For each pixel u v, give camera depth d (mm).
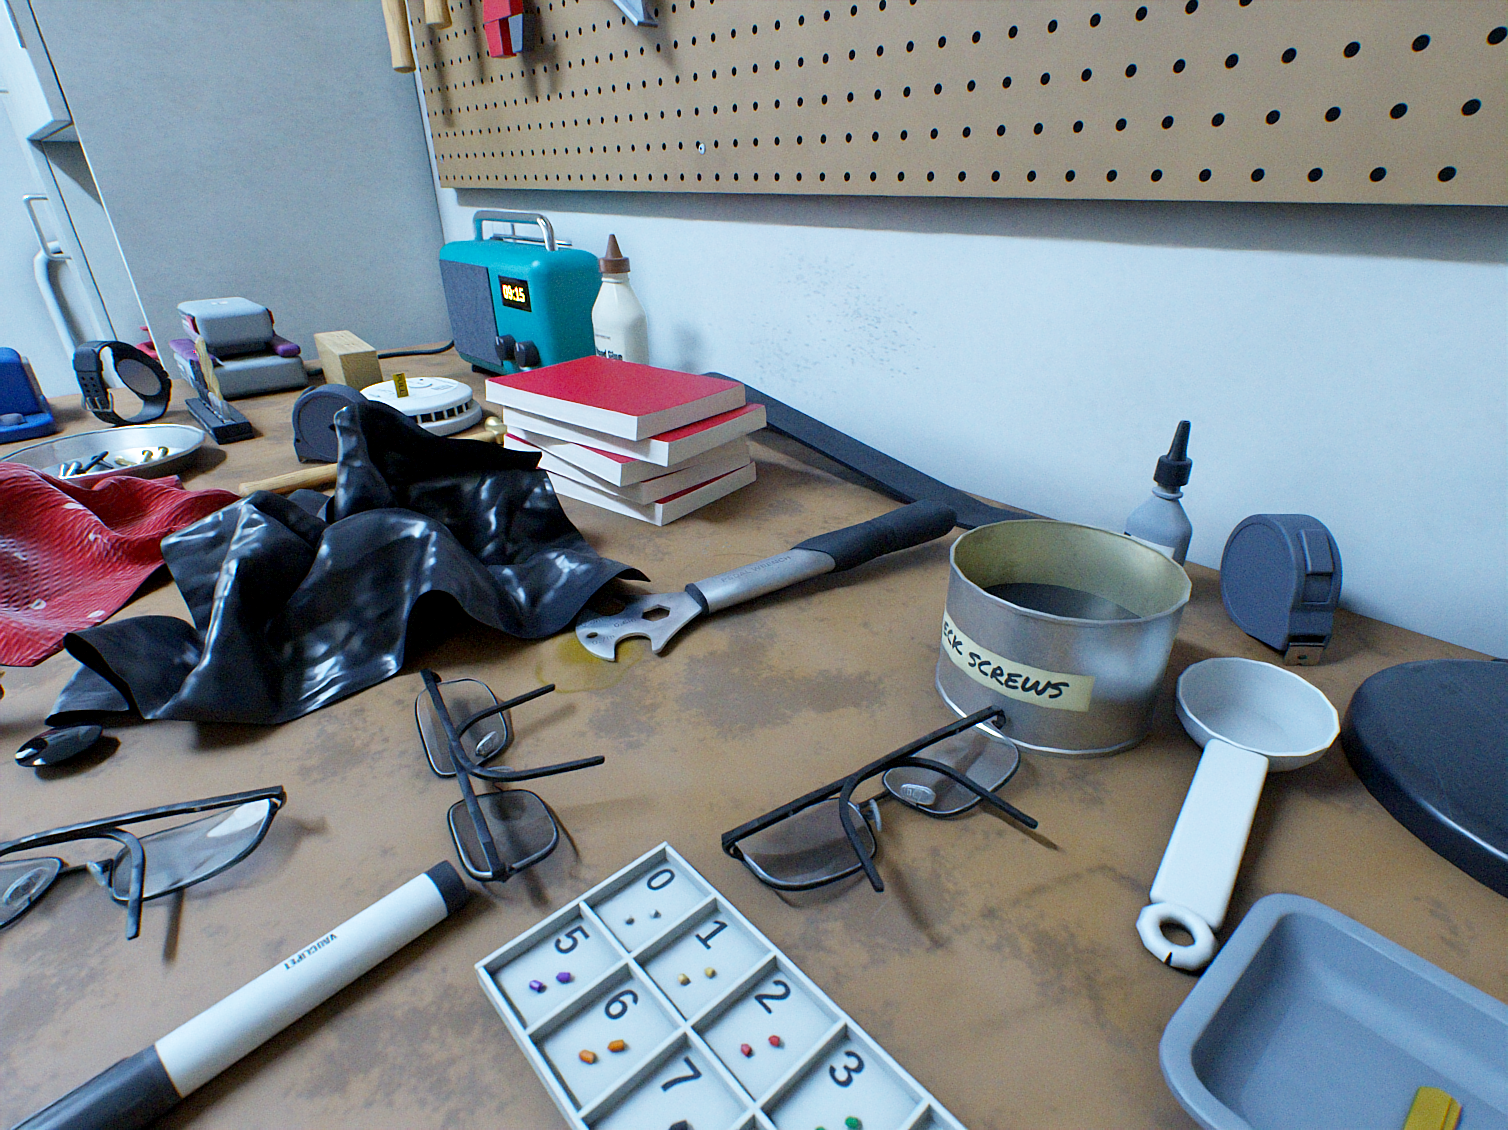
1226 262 435
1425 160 347
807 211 644
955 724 323
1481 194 338
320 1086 218
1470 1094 209
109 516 545
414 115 1101
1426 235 371
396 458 484
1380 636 418
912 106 522
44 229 1766
